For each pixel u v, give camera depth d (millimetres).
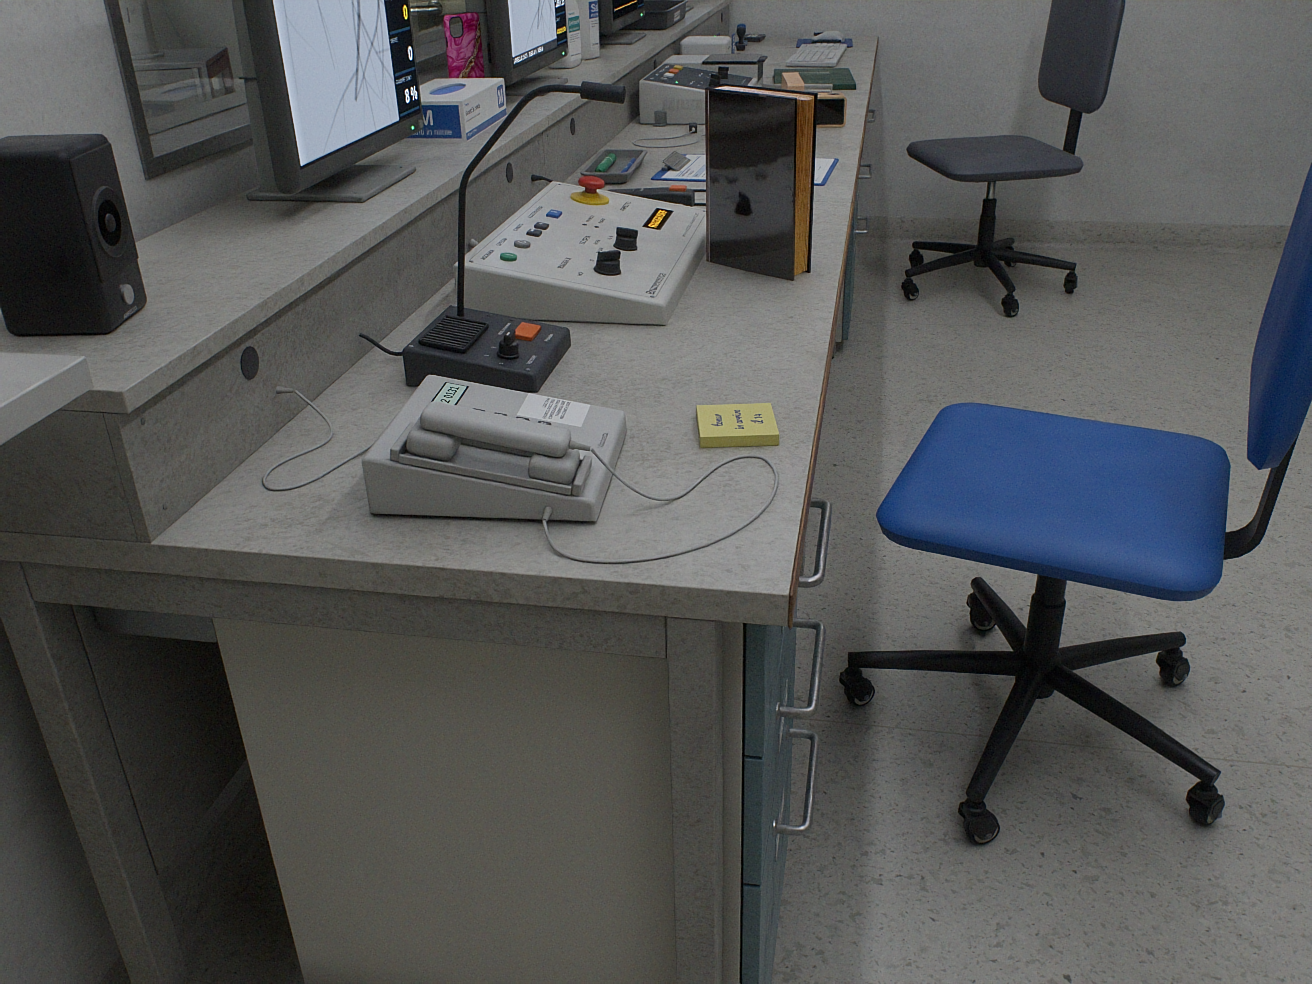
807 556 2368
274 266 1182
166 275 1163
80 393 814
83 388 817
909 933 1510
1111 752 1813
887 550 2382
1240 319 3572
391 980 1264
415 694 1059
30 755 1211
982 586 2044
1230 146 4059
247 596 969
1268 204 4125
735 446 1094
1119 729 1862
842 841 1659
